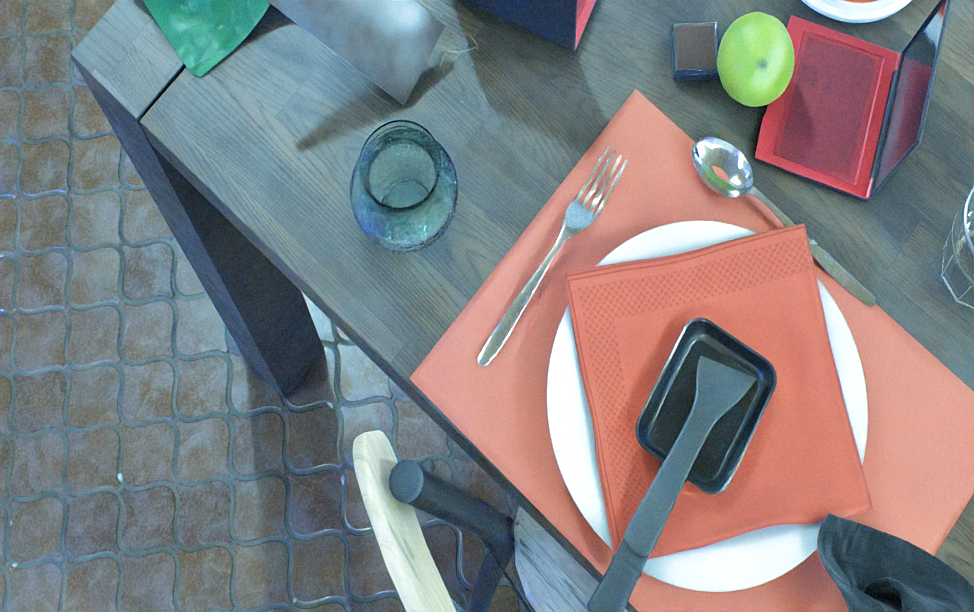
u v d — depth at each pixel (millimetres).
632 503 941
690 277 991
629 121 1058
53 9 1973
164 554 1723
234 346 1811
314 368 1801
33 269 1845
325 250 1025
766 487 953
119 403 1787
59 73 1940
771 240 997
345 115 1061
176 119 1060
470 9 1090
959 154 1049
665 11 1090
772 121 1051
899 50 1078
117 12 1090
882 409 985
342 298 1013
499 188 1041
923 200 1037
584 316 981
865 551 948
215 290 1492
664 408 973
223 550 1724
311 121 1059
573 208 1030
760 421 971
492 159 1049
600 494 944
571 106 1063
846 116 1053
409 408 1783
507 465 972
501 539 1194
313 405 1786
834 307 984
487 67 1074
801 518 934
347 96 1066
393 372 1002
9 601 1704
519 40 1081
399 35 1042
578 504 939
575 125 1058
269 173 1045
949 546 954
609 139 1053
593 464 952
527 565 1257
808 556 927
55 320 1822
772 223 1031
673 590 944
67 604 1703
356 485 1751
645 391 978
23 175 1889
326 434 1772
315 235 1029
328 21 1015
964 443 977
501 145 1052
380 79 1045
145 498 1746
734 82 1014
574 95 1066
